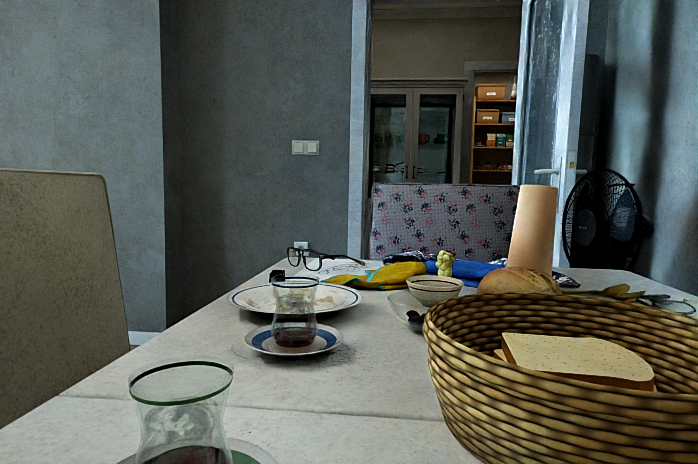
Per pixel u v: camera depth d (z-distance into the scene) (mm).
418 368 508
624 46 2129
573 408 274
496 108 6840
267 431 373
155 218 2675
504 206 1487
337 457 340
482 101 6503
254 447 322
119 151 2658
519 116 2515
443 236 1505
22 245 712
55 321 762
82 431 370
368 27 2655
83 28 2611
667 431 262
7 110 2873
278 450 347
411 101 4099
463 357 322
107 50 2609
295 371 493
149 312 2734
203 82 2783
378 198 1542
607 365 371
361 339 599
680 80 1690
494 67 4358
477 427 323
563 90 1831
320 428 379
